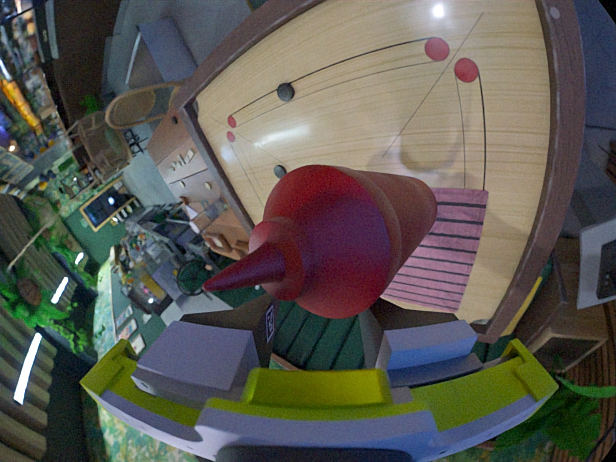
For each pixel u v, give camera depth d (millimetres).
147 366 51
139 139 2902
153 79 1152
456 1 93
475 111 166
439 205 275
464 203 246
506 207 205
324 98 270
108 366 54
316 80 256
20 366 571
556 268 391
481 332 353
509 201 197
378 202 79
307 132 328
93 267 5556
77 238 5038
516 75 107
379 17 153
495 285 283
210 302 1980
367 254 77
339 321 1177
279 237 79
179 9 889
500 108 143
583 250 137
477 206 235
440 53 147
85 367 1562
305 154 363
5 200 1469
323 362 1033
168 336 67
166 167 914
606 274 97
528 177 162
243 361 62
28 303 780
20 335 778
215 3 791
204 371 54
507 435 285
